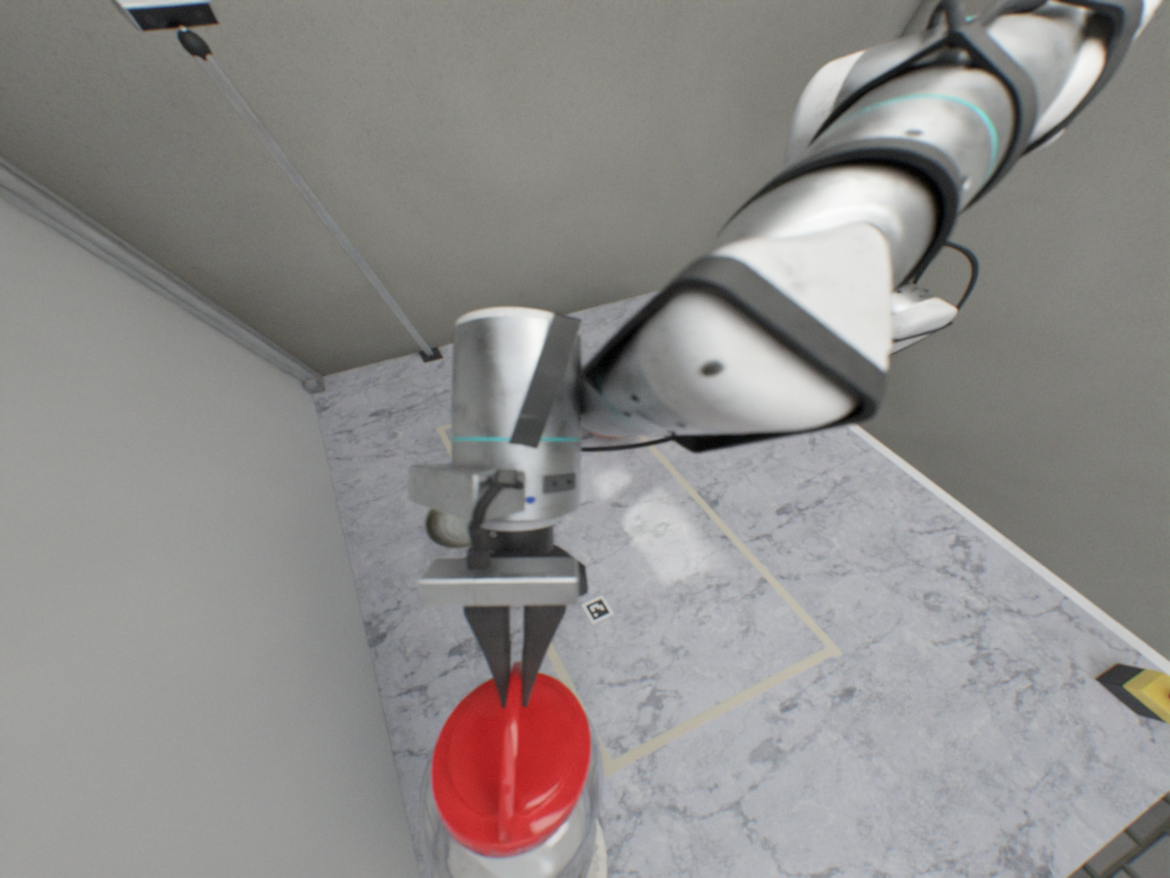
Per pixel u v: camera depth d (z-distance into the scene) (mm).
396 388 951
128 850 259
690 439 218
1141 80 668
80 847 241
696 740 533
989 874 455
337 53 568
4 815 223
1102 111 717
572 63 692
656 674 581
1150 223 737
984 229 945
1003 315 1002
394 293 1011
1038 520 1197
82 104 520
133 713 300
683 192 1072
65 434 368
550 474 217
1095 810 486
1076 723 539
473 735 244
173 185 635
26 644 268
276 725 400
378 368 995
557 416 221
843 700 558
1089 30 189
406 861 453
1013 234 906
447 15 575
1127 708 548
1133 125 698
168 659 343
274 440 683
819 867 460
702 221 1213
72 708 272
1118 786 499
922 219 148
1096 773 507
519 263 1082
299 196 720
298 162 671
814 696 562
